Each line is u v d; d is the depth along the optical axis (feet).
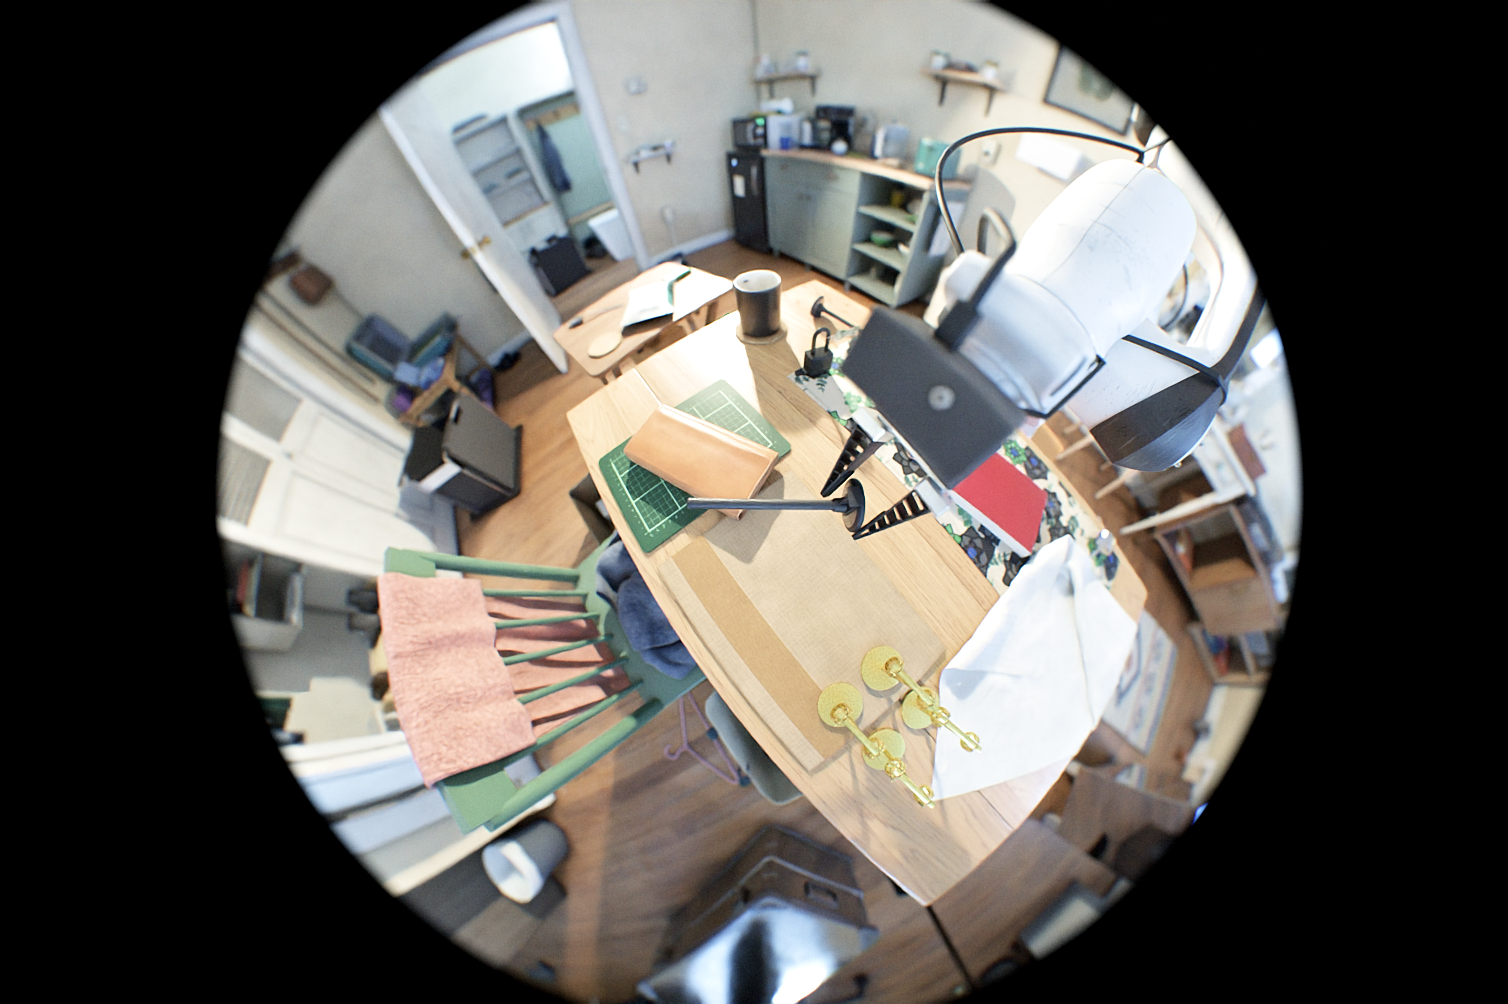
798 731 0.800
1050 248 0.246
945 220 0.414
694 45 2.088
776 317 1.414
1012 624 0.853
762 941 0.880
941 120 2.216
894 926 1.250
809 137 3.628
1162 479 2.518
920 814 0.624
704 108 3.590
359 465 2.157
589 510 3.382
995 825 0.536
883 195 3.714
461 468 3.013
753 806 2.277
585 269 7.145
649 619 1.582
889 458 1.187
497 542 3.744
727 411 1.326
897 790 0.681
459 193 1.902
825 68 2.395
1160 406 0.256
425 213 2.173
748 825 2.169
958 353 0.295
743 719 0.839
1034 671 0.773
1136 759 1.462
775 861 1.587
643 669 1.719
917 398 0.278
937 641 0.878
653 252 6.408
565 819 2.099
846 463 0.682
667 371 1.484
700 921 1.211
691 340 1.579
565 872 1.693
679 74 2.630
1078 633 0.779
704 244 7.026
